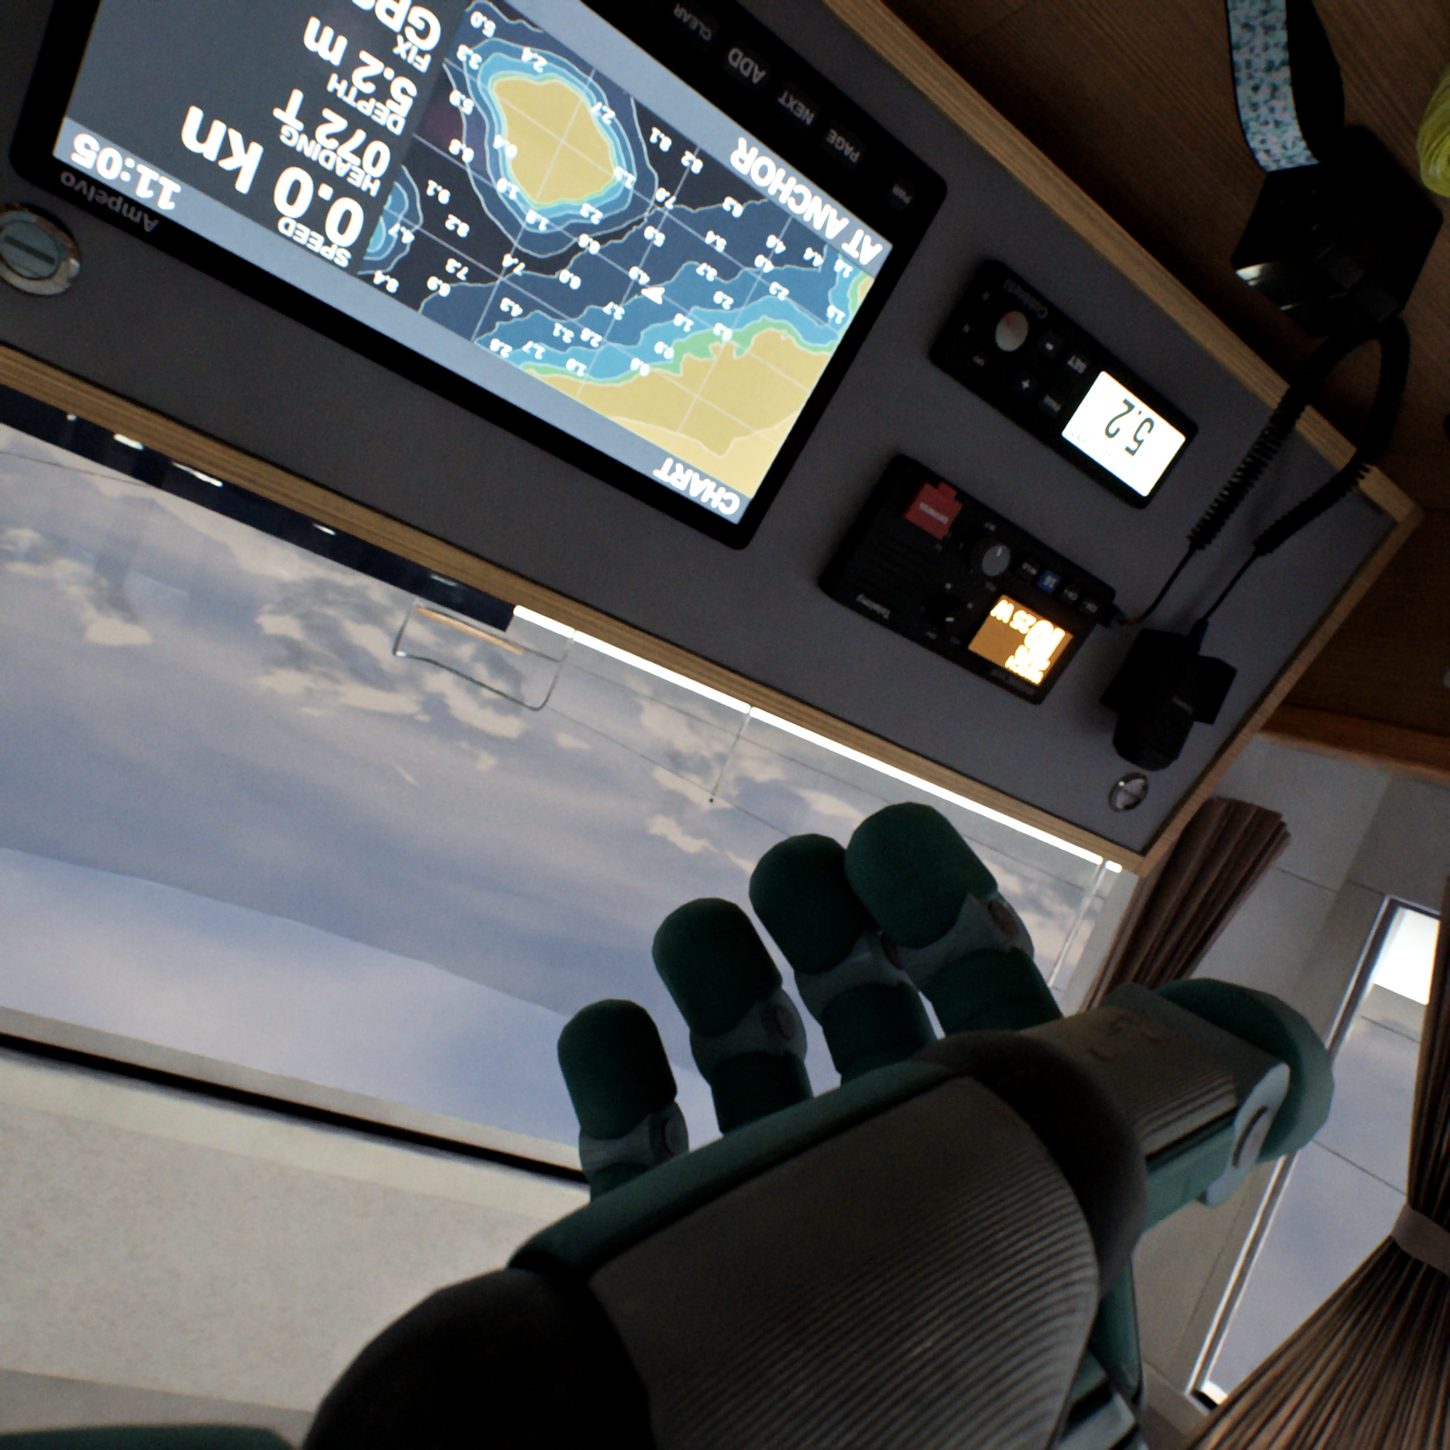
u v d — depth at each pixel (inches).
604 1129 5.71
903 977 6.04
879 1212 2.37
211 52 16.27
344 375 19.50
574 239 19.18
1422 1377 31.04
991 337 22.11
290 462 19.93
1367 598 34.68
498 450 21.06
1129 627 28.79
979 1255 2.39
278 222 17.61
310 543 45.16
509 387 20.06
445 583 47.99
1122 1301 3.79
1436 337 25.07
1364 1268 33.50
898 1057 5.62
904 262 21.40
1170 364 25.15
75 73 15.85
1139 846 33.43
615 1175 5.62
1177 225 25.05
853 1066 5.72
